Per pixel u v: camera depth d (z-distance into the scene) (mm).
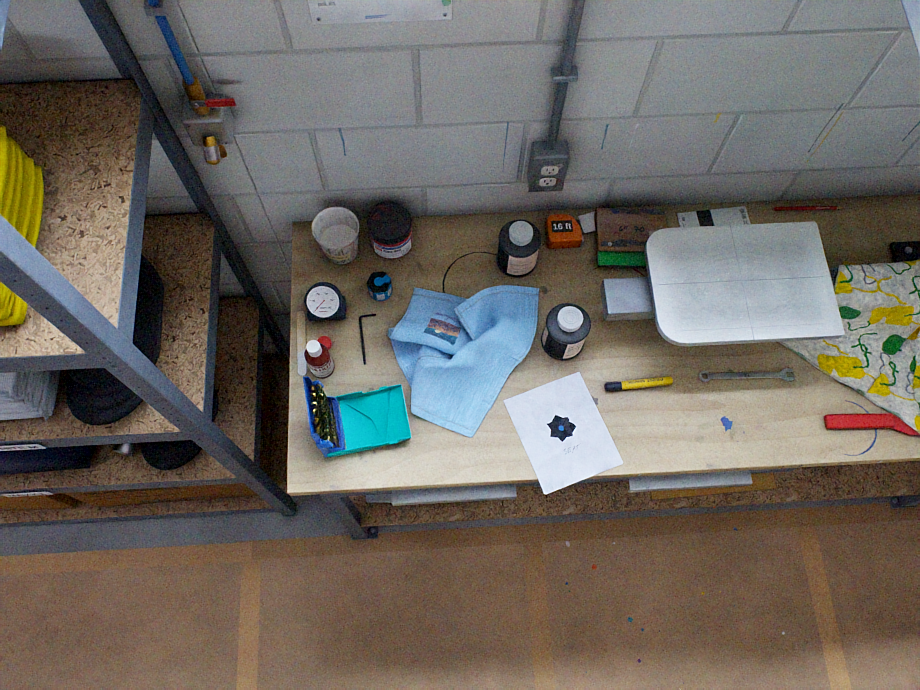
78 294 1007
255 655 2262
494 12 1212
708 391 1618
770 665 2271
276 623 2295
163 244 1657
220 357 2015
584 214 1765
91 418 1463
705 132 1531
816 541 2400
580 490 2226
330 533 2390
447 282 1700
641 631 2300
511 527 2403
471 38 1260
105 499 2203
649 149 1573
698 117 1486
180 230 1669
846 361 1641
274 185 1613
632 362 1639
